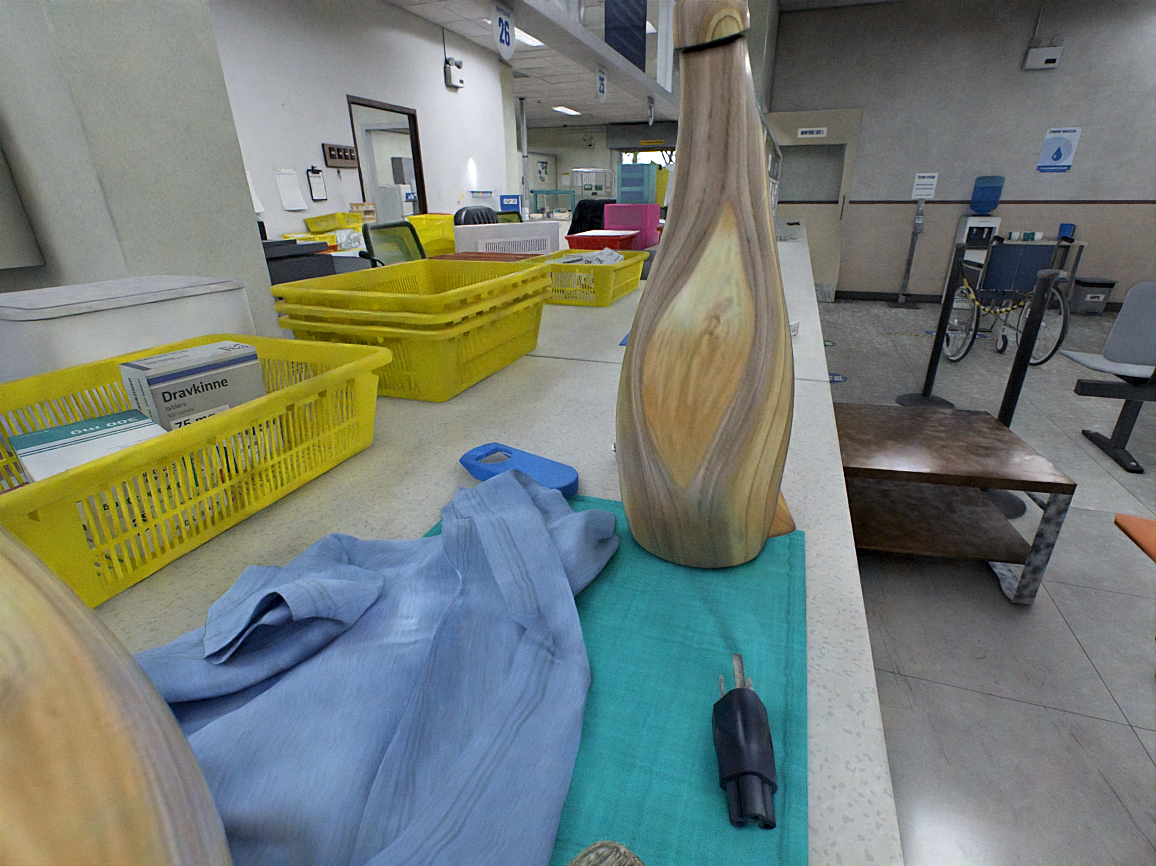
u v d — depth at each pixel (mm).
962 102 5909
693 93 271
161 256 891
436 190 6298
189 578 350
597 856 171
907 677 1526
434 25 5929
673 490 313
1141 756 1309
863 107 6193
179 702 257
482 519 363
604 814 214
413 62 5688
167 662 252
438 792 218
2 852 81
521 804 206
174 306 597
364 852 194
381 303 588
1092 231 5964
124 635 305
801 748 239
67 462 358
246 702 257
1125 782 1252
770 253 298
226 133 968
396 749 223
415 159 5960
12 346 511
